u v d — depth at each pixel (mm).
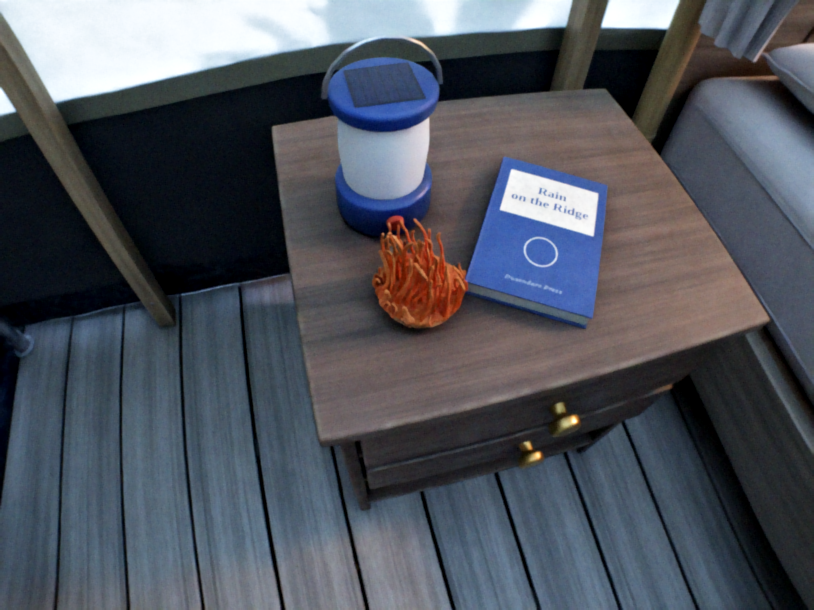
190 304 1113
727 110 681
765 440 659
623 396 551
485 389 416
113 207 840
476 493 892
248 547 828
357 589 793
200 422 959
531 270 459
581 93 655
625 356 432
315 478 905
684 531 834
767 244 647
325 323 450
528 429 571
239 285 1153
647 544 825
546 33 745
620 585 786
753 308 461
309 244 499
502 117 616
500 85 822
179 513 856
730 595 764
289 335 1073
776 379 638
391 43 706
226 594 778
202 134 753
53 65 586
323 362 429
